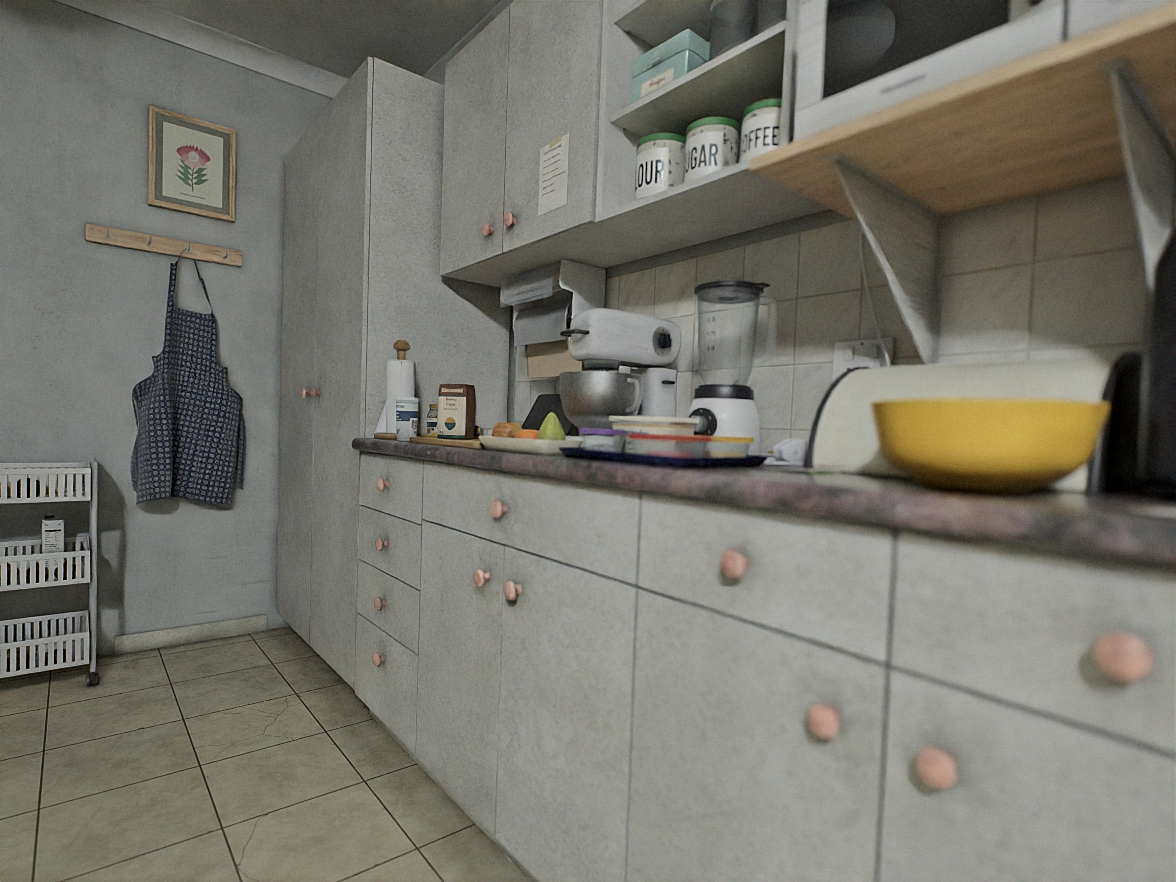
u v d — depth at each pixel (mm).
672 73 1382
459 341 2211
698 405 1317
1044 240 1063
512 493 1286
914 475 718
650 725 976
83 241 2343
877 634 702
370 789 1624
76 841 1389
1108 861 545
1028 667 591
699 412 1302
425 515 1602
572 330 1388
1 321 2212
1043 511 565
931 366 1003
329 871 1325
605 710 1059
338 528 2162
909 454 689
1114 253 991
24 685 2159
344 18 2416
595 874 1077
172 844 1390
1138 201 791
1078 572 562
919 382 958
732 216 1429
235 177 2631
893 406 696
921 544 666
